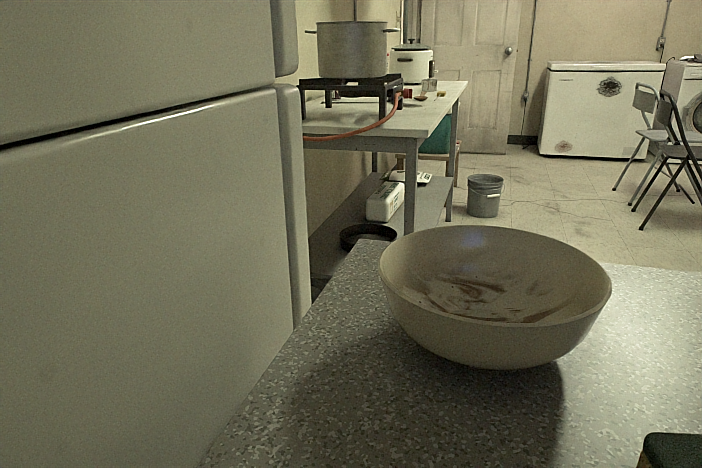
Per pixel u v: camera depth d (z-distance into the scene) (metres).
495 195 3.092
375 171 3.134
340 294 0.431
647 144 4.339
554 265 0.379
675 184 3.599
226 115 0.378
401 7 3.711
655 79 4.139
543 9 4.706
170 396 0.342
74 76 0.241
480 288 0.405
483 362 0.294
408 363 0.339
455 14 4.446
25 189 0.221
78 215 0.251
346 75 1.574
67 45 0.235
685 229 2.938
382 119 1.476
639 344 0.355
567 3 4.633
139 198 0.293
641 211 3.241
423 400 0.304
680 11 4.409
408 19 4.603
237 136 0.397
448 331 0.289
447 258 0.413
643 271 0.461
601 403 0.299
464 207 3.377
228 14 0.368
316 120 1.621
